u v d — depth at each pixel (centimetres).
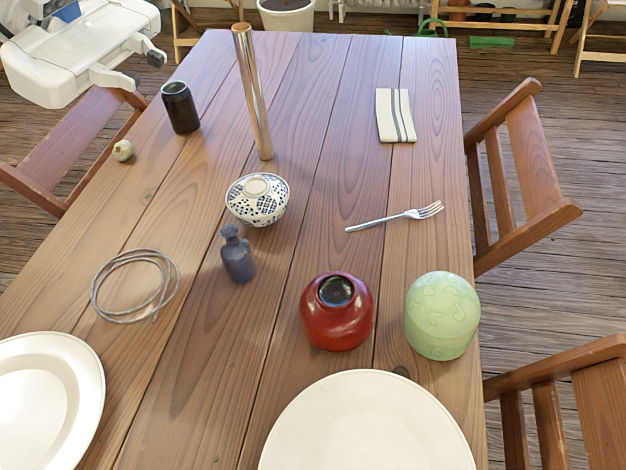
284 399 64.2
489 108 242.2
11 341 69.4
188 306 75.3
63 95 48.7
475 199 113.5
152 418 62.8
